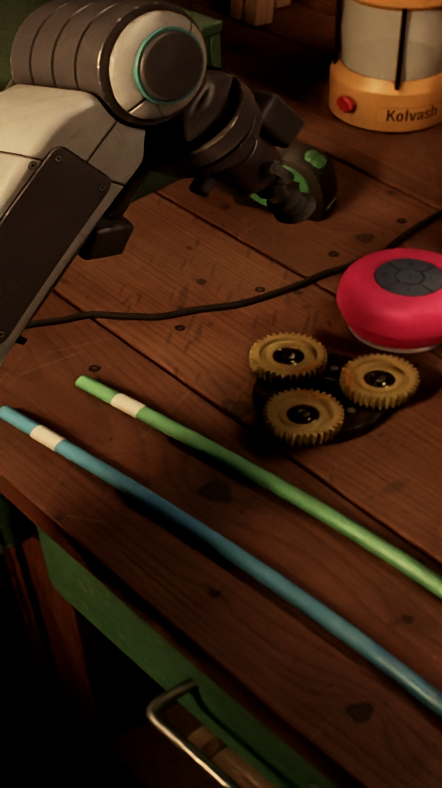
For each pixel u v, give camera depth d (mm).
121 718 1164
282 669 575
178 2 1232
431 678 557
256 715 580
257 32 1158
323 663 575
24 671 1302
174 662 689
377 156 955
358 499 665
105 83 495
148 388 762
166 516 662
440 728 531
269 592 618
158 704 666
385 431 706
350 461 690
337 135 987
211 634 599
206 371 769
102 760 1260
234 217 906
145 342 799
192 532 649
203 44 520
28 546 904
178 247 882
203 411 739
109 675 1056
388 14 898
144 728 1200
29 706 1431
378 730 536
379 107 961
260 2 1143
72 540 669
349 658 575
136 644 737
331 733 539
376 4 889
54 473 709
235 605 613
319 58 1102
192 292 837
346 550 635
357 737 534
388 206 897
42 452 725
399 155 953
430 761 516
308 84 1063
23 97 510
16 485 705
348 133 988
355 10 919
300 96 1047
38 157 485
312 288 826
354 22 927
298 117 604
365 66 948
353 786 521
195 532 648
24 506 713
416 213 886
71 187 500
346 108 975
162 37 494
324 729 541
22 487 703
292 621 600
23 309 504
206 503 676
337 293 773
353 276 760
